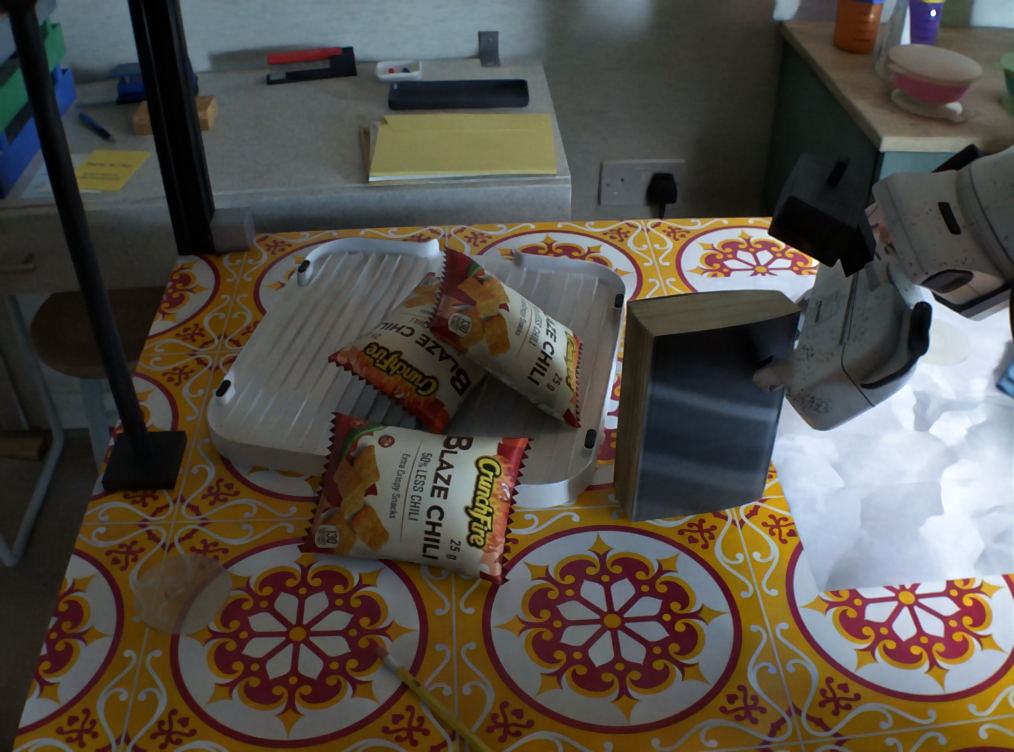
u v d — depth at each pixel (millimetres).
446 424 793
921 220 528
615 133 1665
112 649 653
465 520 698
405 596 696
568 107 1630
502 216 1238
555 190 1221
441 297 788
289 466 789
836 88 1335
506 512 716
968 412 847
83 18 1464
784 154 1613
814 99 1456
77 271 669
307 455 777
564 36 1552
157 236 1218
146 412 849
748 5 1535
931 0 1396
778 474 790
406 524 700
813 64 1416
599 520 753
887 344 554
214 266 1033
